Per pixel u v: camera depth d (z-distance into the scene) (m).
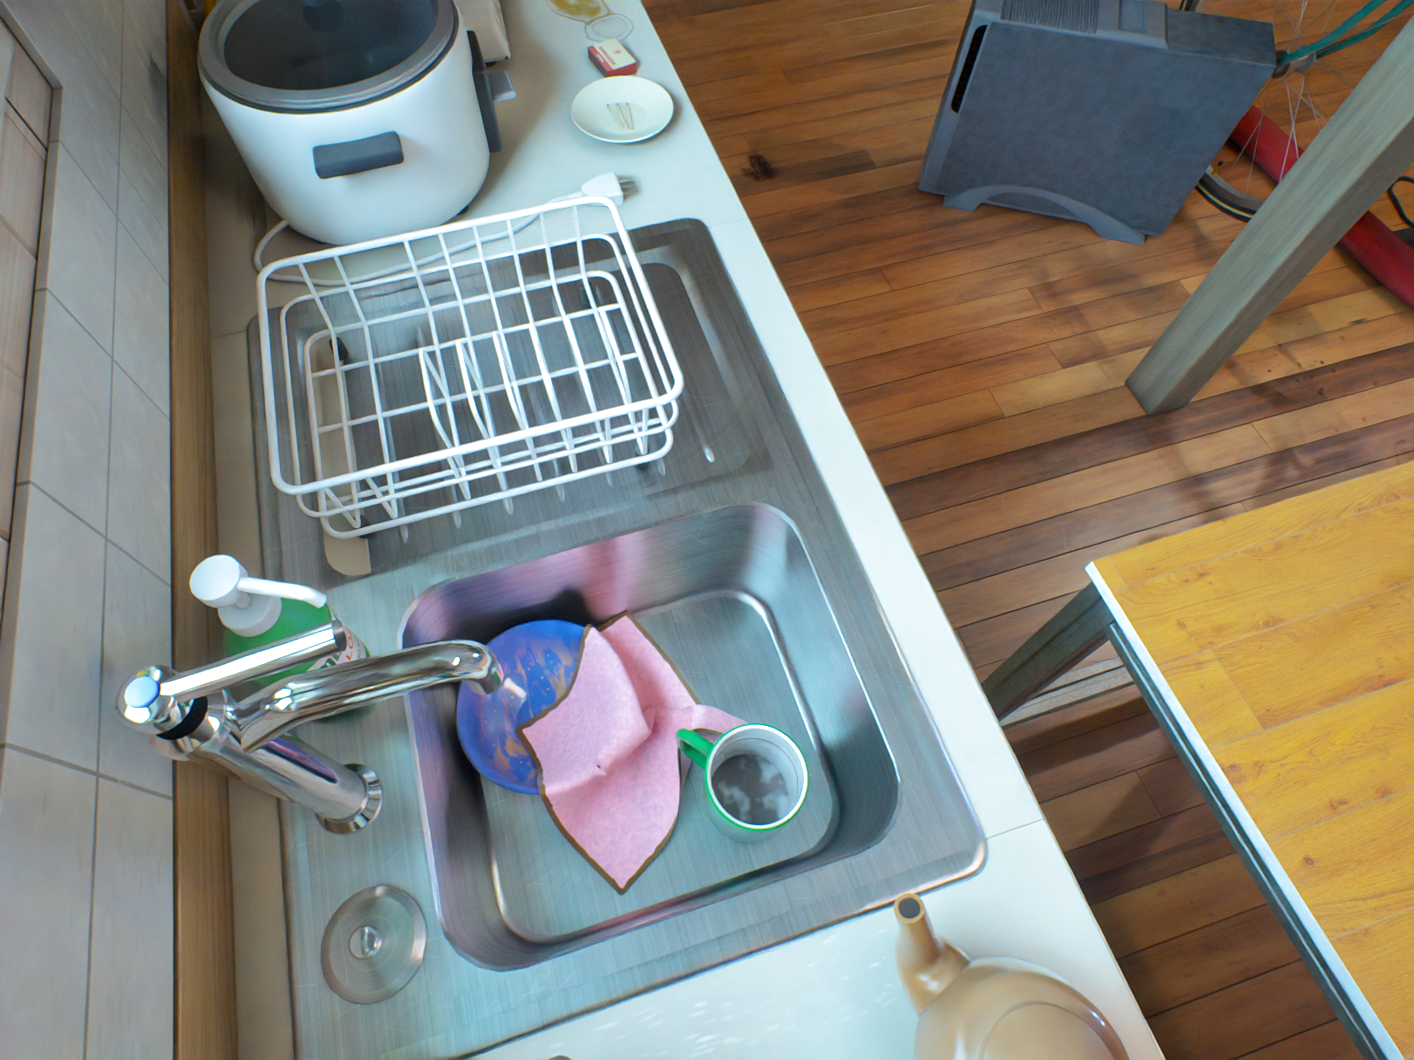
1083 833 1.423
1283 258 1.432
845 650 0.649
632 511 0.703
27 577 0.440
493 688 0.456
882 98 2.384
